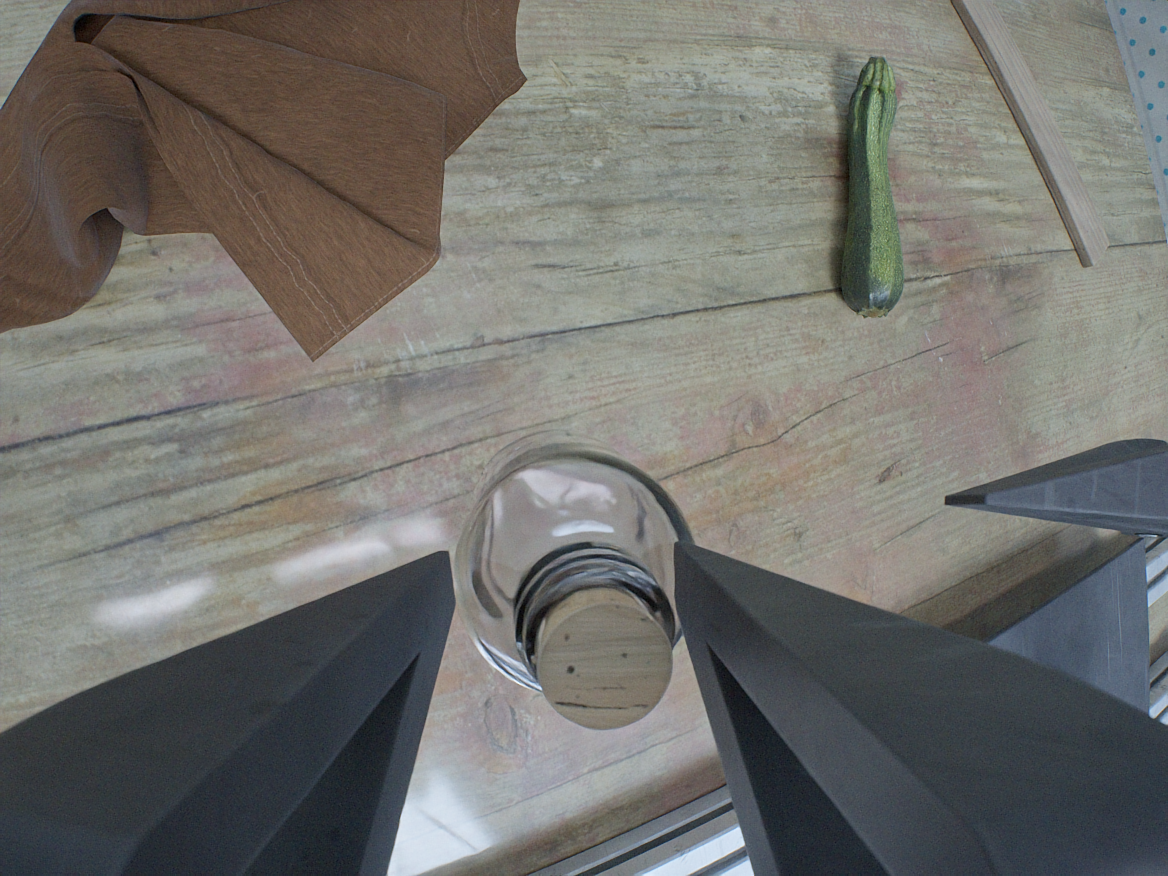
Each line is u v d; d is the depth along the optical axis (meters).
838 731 0.053
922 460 0.482
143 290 0.302
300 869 0.069
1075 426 0.562
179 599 0.305
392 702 0.086
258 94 0.311
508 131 0.370
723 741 0.087
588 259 0.387
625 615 0.079
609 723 0.080
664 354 0.404
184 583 0.307
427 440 0.352
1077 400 0.564
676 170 0.410
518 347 0.371
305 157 0.326
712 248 0.418
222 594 0.313
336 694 0.066
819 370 0.447
